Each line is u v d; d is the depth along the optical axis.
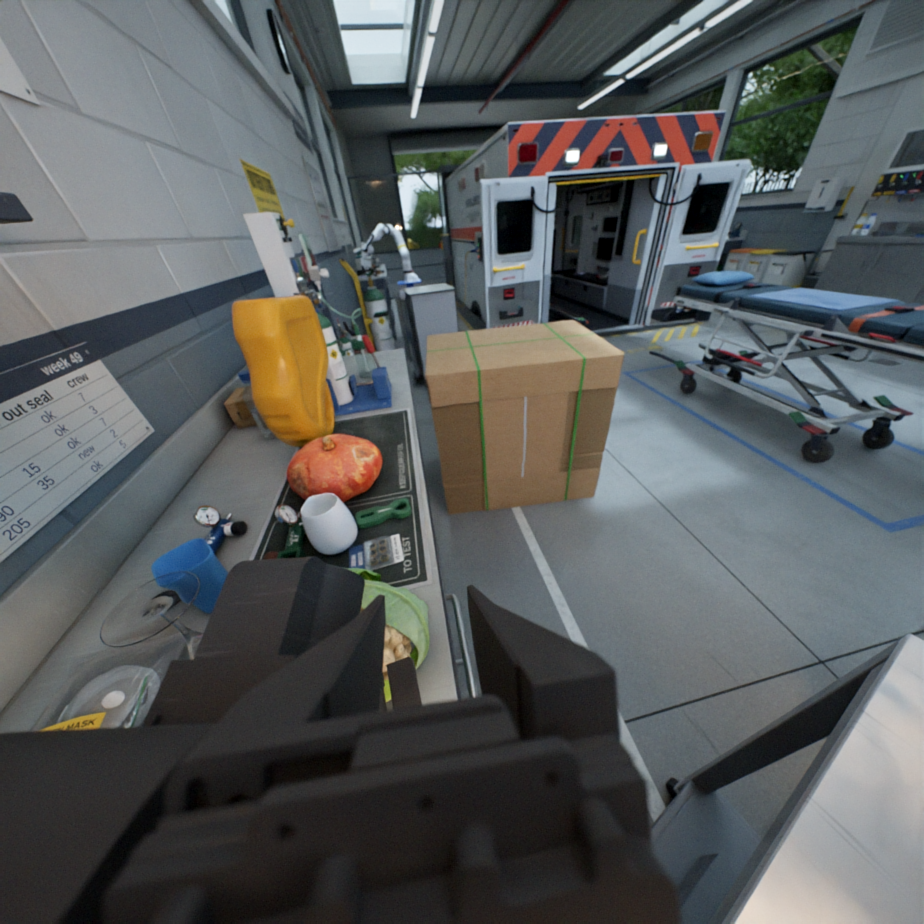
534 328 1.847
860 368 3.039
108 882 0.055
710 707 1.082
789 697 1.088
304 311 0.718
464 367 1.424
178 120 1.055
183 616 0.480
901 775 0.292
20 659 0.419
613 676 0.073
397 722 0.062
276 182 1.962
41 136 0.603
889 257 3.467
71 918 0.051
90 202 0.679
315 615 0.152
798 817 0.277
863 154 3.880
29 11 0.625
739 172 3.670
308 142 3.208
